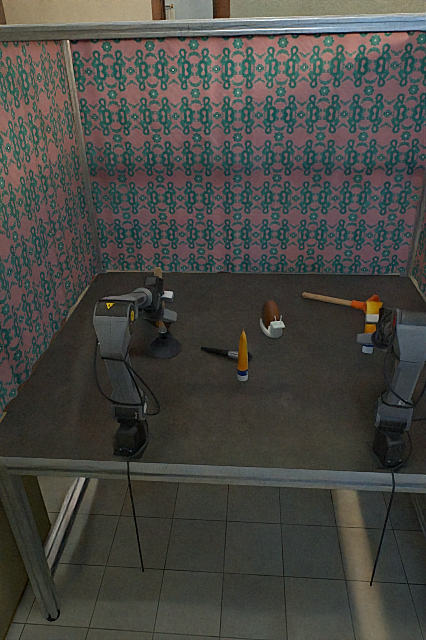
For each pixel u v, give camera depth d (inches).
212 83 73.60
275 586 71.10
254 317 74.63
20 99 59.66
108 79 74.49
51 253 70.09
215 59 72.06
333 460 49.37
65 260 75.25
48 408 57.31
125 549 76.78
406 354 40.85
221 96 74.50
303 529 79.15
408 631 65.37
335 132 75.53
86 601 69.83
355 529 78.94
